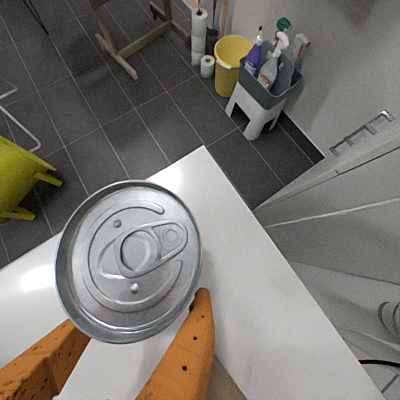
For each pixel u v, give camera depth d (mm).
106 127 1194
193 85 1292
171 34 1425
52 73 1313
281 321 152
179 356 52
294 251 757
